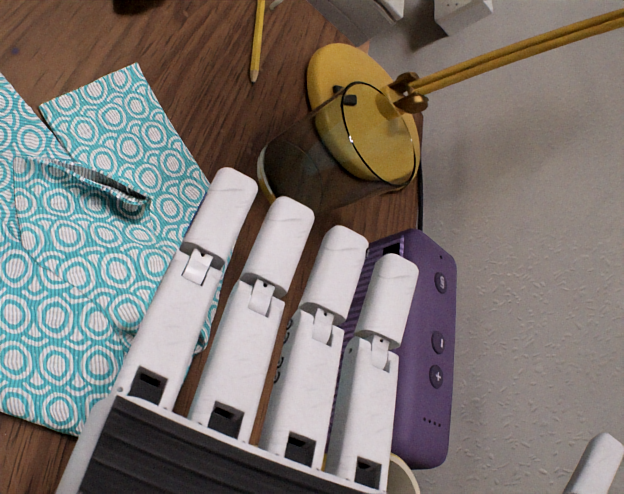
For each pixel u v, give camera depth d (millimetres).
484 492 360
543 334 394
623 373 323
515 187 491
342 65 475
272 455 111
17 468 215
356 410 141
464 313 467
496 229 486
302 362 142
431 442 314
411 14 841
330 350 149
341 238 166
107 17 322
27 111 263
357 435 136
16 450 218
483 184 527
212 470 95
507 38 611
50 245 245
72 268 247
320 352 147
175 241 311
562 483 317
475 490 367
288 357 145
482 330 442
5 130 249
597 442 152
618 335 341
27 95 269
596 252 389
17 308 229
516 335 413
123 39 329
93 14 314
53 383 229
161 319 130
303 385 138
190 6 383
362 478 131
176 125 345
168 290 136
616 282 362
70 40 297
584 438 322
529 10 604
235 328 139
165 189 321
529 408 370
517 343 409
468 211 525
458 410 419
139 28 341
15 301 229
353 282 163
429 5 811
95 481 78
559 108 491
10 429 219
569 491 141
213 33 393
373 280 173
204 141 359
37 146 264
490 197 511
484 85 602
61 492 82
